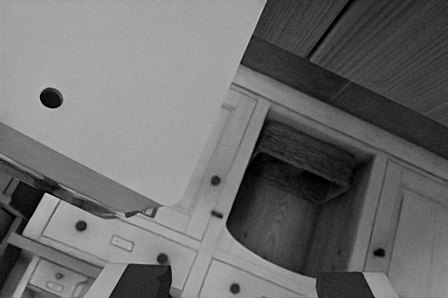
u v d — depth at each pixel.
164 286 0.089
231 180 1.357
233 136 1.410
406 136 1.543
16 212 1.328
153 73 0.092
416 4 0.158
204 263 1.249
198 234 1.272
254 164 1.803
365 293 0.081
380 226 1.428
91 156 0.082
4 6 0.077
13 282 1.552
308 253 1.788
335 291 0.082
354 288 0.083
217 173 1.352
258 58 1.438
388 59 0.190
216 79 0.101
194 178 1.338
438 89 0.196
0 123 0.075
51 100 0.093
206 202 1.311
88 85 0.084
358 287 0.083
